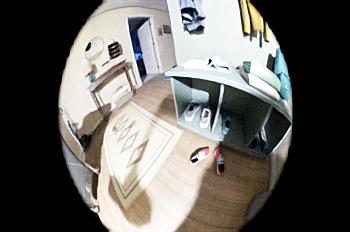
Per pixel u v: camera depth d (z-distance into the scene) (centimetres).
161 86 154.4
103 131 85.6
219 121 58.1
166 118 83.2
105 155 53.4
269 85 10.3
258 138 31.9
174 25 47.1
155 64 243.5
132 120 90.9
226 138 45.6
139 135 71.1
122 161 50.2
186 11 26.7
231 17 16.1
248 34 15.3
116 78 126.7
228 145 45.3
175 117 81.8
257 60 21.0
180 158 50.5
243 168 29.2
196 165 44.4
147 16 112.6
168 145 59.3
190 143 57.7
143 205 25.6
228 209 14.3
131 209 20.7
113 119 105.0
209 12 23.9
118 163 48.2
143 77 285.1
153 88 156.4
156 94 131.1
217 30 31.7
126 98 138.6
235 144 40.8
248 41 19.0
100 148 60.1
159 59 221.8
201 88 71.9
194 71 35.0
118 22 61.5
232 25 20.6
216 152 44.5
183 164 46.9
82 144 46.6
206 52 49.8
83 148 45.8
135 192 31.8
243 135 41.3
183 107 72.7
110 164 45.9
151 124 79.8
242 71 27.8
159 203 28.0
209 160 44.4
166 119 82.0
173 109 92.1
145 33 176.0
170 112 89.1
